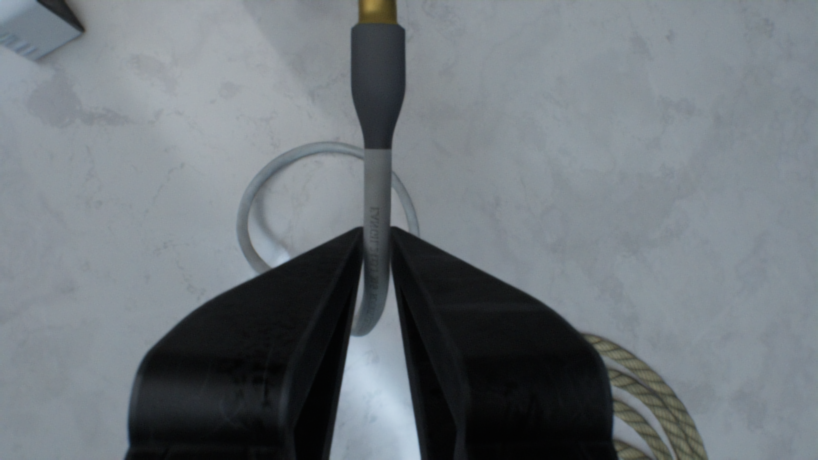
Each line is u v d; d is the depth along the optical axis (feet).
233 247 1.141
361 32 0.401
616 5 1.229
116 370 1.115
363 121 0.410
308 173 1.158
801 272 1.264
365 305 0.479
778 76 1.265
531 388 0.234
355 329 0.531
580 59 1.219
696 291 1.238
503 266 1.196
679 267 1.235
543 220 1.206
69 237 1.110
